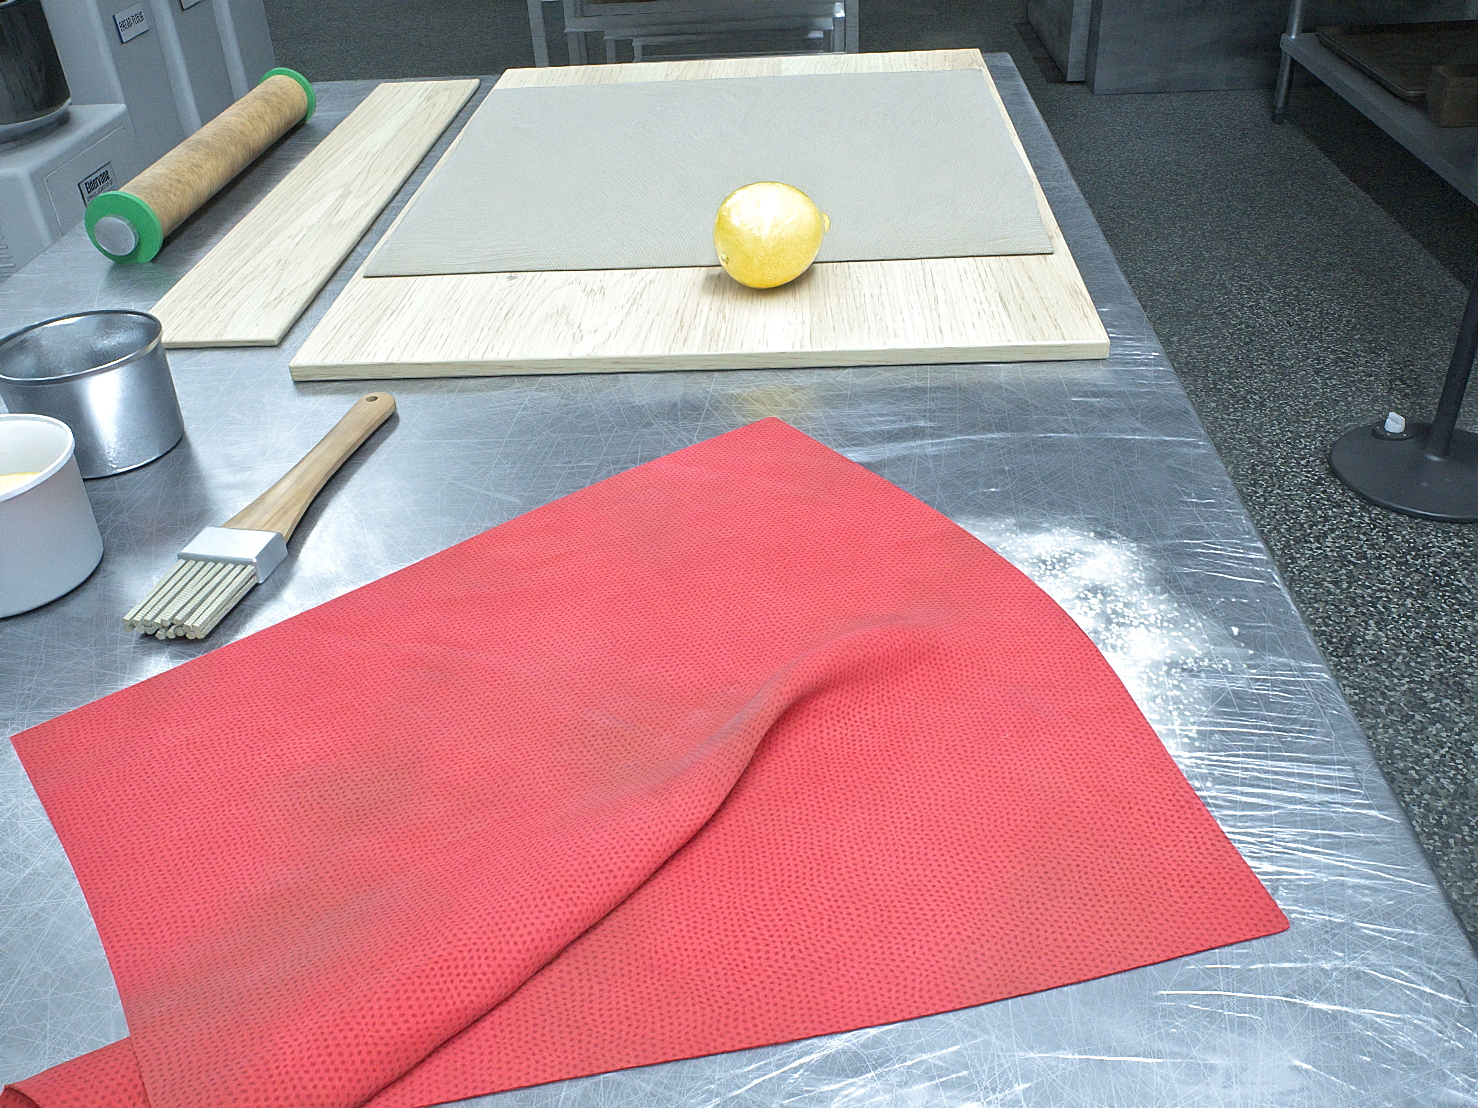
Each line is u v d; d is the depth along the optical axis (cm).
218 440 69.7
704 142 104.3
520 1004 38.7
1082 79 440.9
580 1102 36.1
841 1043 37.2
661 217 90.4
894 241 84.3
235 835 45.1
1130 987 38.2
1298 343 271.4
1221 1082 35.6
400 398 72.7
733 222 75.9
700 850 43.4
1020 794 44.7
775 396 70.5
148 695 51.8
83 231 98.9
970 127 103.4
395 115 119.1
